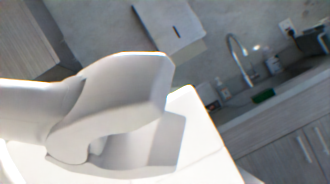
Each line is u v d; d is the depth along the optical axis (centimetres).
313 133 148.5
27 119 32.6
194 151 73.3
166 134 31.8
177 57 205.0
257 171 157.9
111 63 29.5
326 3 184.3
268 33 194.9
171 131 31.9
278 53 194.4
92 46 219.1
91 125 27.5
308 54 181.8
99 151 32.3
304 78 147.4
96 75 30.0
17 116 32.9
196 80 210.3
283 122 150.4
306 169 152.7
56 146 31.9
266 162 156.0
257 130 153.7
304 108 147.0
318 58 168.9
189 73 210.2
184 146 73.5
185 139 73.1
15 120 33.2
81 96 29.7
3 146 62.4
